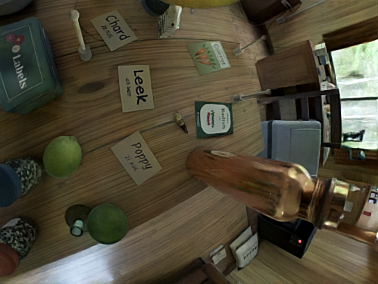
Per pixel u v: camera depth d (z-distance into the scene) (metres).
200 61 0.296
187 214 1.185
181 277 1.212
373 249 0.845
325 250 1.258
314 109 1.492
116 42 0.202
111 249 0.841
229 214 1.481
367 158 1.008
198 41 0.292
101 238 0.153
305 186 0.113
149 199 0.263
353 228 1.159
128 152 0.235
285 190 0.119
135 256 0.944
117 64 0.212
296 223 1.364
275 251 1.657
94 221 0.160
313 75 1.003
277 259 1.514
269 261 1.537
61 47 0.154
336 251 1.148
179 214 1.143
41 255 0.141
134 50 0.224
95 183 0.209
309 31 1.149
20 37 0.088
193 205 1.211
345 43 0.842
